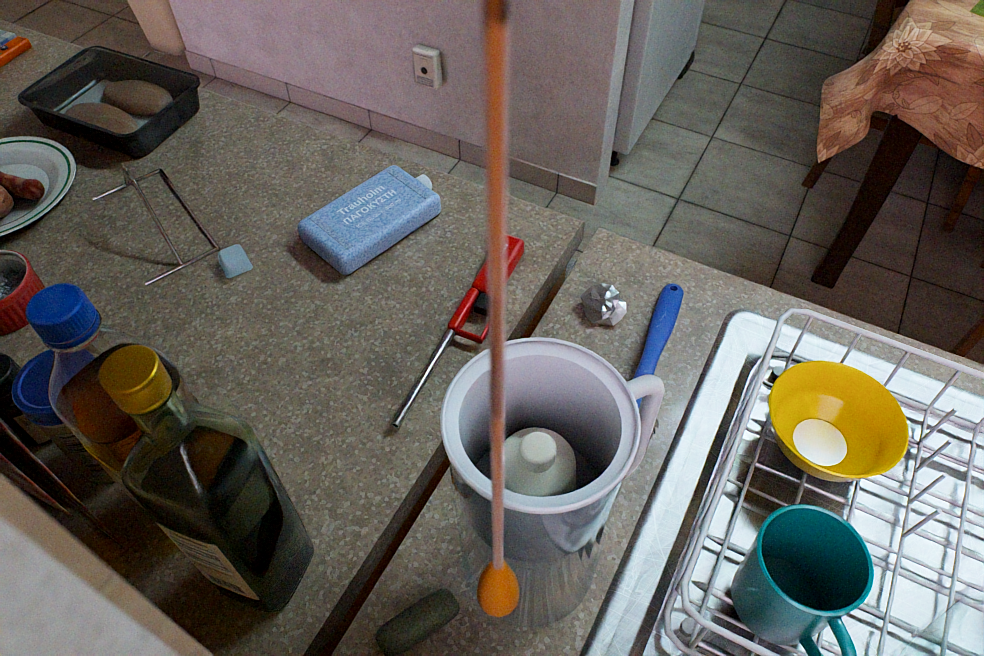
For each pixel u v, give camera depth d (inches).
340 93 96.40
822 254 83.26
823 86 63.62
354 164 37.68
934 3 58.83
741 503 25.53
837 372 26.76
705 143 95.72
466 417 18.76
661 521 25.52
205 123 39.96
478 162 92.79
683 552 25.08
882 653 22.95
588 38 73.14
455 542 25.24
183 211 35.63
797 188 90.20
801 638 21.62
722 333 30.52
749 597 21.68
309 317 31.45
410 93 90.33
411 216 33.65
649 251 33.69
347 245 32.29
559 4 71.98
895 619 23.18
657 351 28.60
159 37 107.99
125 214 35.55
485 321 31.24
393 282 32.65
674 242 84.60
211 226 34.96
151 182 36.99
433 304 31.84
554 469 18.76
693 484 26.38
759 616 21.61
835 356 29.81
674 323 30.25
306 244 33.87
